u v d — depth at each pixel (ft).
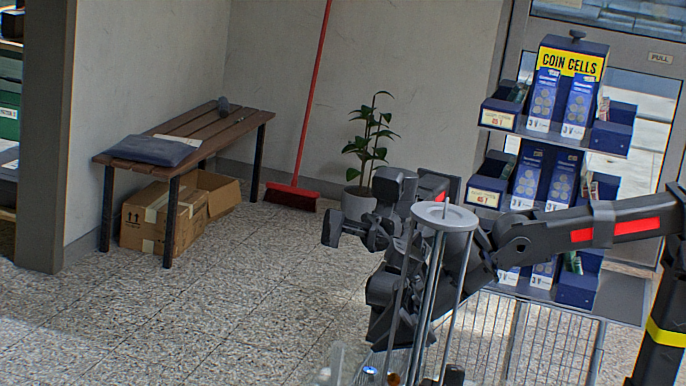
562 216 4.909
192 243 15.600
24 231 13.891
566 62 9.046
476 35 16.908
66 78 13.188
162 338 12.751
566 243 4.889
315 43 17.682
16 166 14.931
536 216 4.922
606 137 8.781
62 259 14.108
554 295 9.434
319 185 18.310
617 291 16.141
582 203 9.123
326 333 13.483
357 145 16.332
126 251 15.027
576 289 9.200
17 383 11.352
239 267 15.051
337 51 17.615
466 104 17.254
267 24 17.825
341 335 13.489
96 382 11.595
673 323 5.033
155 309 13.448
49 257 13.892
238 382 12.021
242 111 17.312
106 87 14.325
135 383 11.689
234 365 12.376
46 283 13.713
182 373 12.036
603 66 8.979
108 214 14.689
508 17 16.701
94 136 14.302
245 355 12.640
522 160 9.328
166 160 14.067
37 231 13.835
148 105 15.698
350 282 15.098
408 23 17.158
